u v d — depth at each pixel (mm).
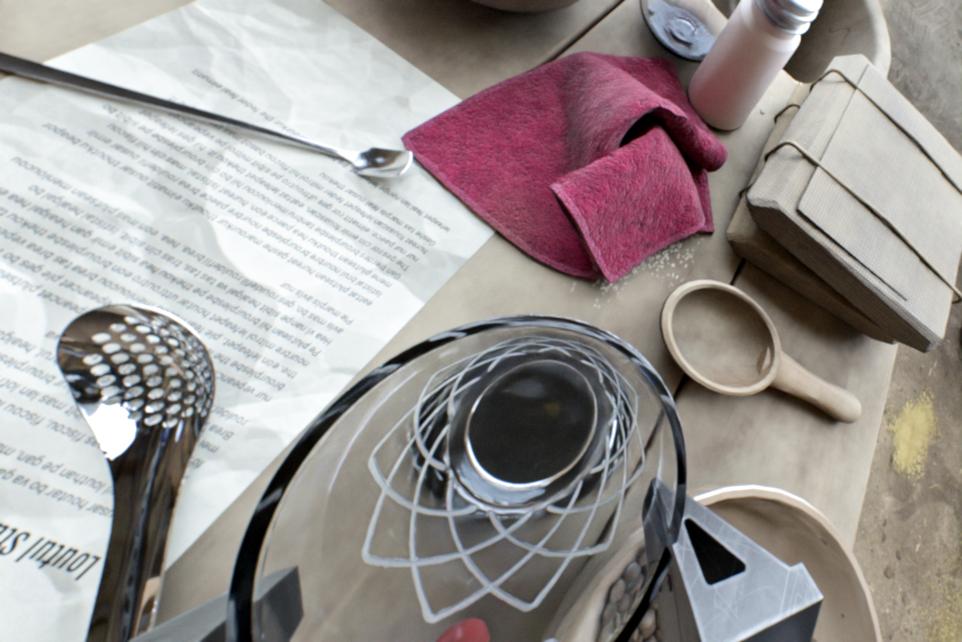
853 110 236
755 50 203
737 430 217
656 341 211
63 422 119
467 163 188
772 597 78
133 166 141
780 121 278
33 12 140
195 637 55
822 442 240
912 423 1061
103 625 106
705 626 71
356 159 171
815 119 226
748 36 199
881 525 925
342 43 182
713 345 219
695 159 229
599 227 178
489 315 178
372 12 192
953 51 1871
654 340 210
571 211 163
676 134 209
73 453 118
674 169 204
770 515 175
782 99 314
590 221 171
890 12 1690
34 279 124
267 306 146
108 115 141
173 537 122
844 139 224
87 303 127
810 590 81
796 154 211
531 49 226
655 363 207
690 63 280
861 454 251
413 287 168
